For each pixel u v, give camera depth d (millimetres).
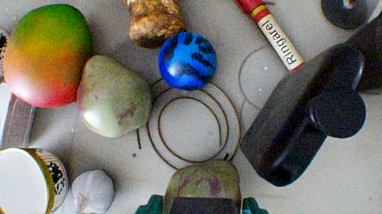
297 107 111
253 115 232
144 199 244
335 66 102
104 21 262
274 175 108
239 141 231
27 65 181
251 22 237
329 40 225
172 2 201
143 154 247
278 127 121
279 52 219
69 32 202
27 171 255
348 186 215
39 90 191
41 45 184
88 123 191
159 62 201
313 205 219
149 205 166
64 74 197
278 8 234
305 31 229
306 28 229
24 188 250
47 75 188
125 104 185
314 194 219
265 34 224
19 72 182
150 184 244
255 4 217
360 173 213
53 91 197
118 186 249
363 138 215
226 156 221
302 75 139
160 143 245
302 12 230
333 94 86
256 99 233
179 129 243
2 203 216
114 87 182
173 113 245
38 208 243
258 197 227
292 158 102
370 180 211
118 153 251
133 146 249
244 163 231
